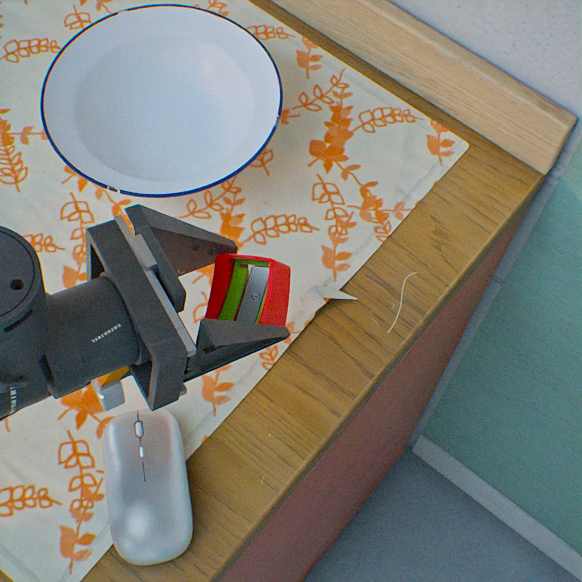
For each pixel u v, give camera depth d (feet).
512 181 2.482
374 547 4.911
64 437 2.112
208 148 2.444
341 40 2.653
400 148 2.516
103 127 2.434
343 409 2.169
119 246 1.661
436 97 2.552
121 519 1.957
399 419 3.501
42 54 2.625
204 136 2.467
